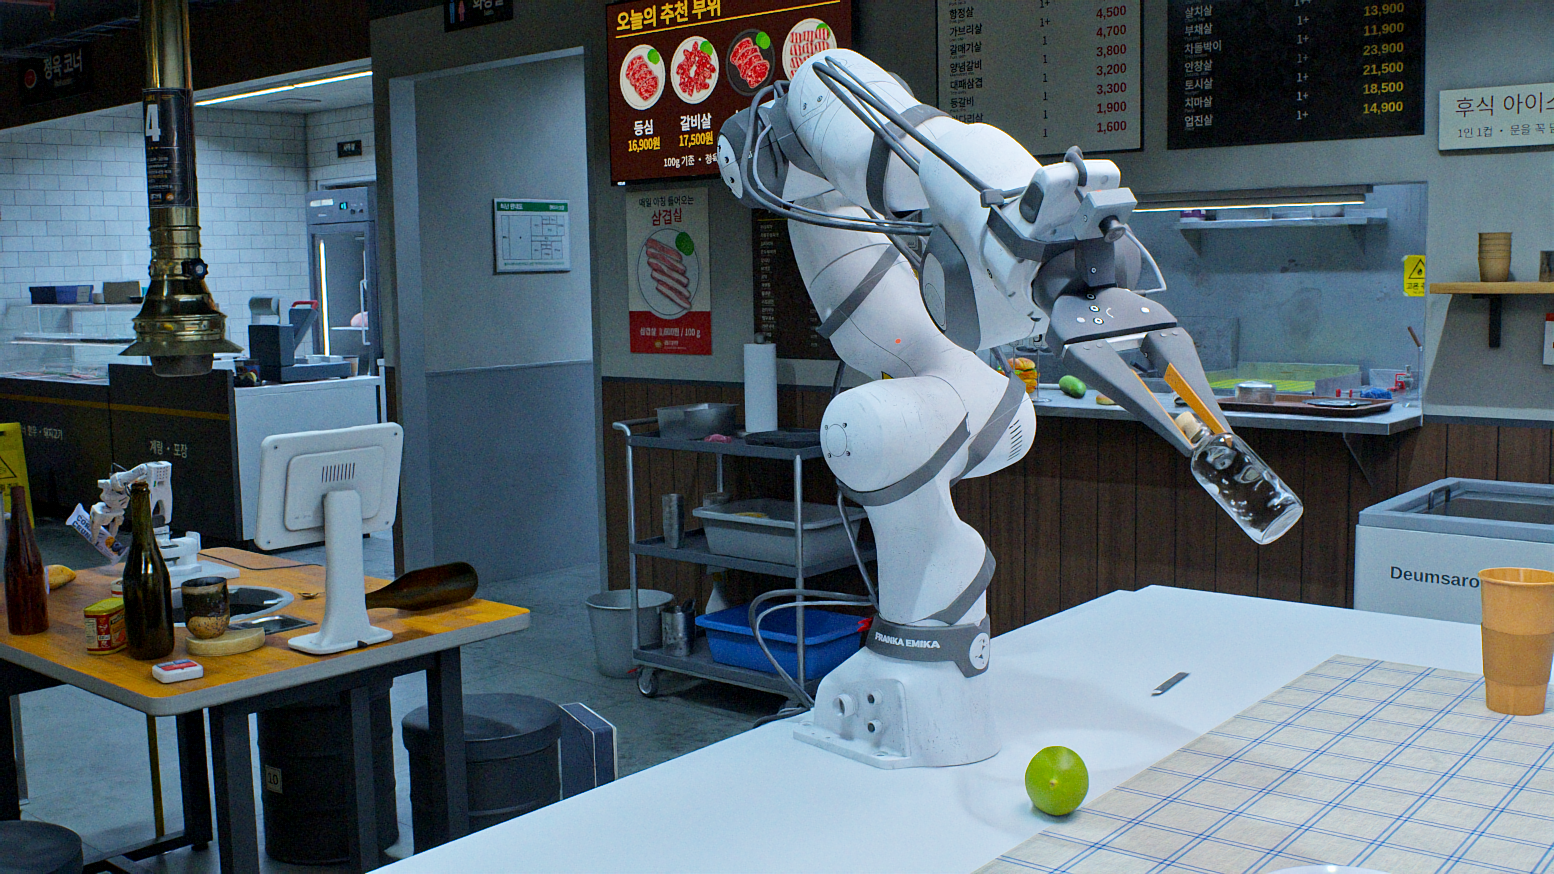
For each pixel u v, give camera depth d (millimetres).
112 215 10176
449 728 2945
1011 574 4532
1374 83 3694
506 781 3155
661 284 5357
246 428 7457
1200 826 1346
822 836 1347
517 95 6799
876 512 1521
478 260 6690
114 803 4015
